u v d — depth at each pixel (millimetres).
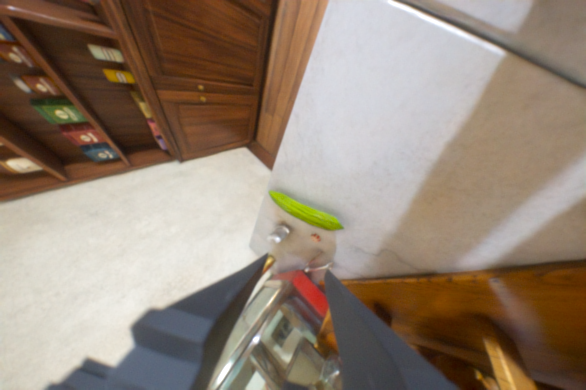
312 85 155
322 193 230
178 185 937
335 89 142
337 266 312
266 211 412
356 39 113
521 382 105
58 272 501
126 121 824
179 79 698
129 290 553
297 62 906
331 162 190
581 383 114
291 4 760
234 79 912
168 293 597
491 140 93
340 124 157
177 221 797
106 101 707
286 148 232
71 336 430
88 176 716
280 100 1143
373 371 54
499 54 76
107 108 727
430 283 169
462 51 83
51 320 432
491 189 104
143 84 636
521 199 96
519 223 103
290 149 227
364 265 251
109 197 728
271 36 923
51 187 627
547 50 66
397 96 115
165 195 860
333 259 308
